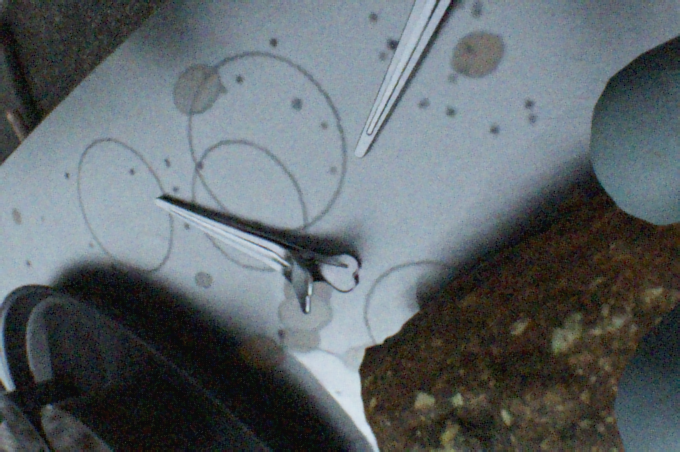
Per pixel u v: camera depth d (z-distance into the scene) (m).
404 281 0.182
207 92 0.204
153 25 0.211
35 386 0.275
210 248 0.217
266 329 0.212
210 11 0.198
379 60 0.174
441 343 0.128
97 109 0.233
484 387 0.108
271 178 0.198
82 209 0.251
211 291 0.221
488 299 0.129
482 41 0.160
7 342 0.298
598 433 0.083
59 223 0.263
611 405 0.085
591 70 0.148
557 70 0.152
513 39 0.156
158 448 0.197
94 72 0.231
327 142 0.186
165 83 0.213
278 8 0.186
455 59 0.164
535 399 0.095
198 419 0.233
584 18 0.146
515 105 0.159
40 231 0.275
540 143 0.157
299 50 0.185
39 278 0.287
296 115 0.190
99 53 1.342
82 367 0.280
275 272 0.204
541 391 0.095
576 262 0.113
